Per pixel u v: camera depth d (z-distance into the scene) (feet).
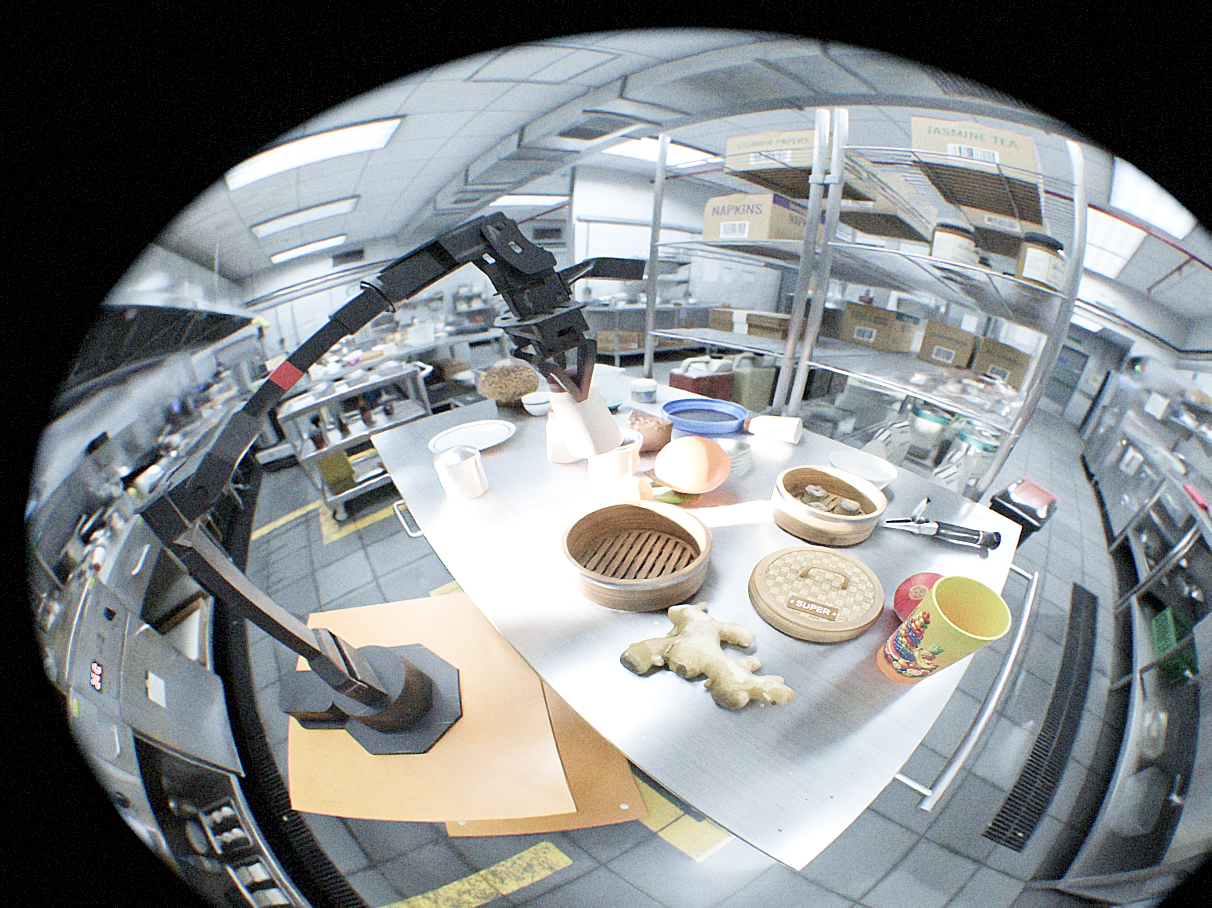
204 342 5.379
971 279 1.573
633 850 2.211
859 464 2.080
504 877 1.798
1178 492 3.335
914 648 0.965
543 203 10.738
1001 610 0.881
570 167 6.443
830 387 5.438
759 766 0.882
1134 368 6.636
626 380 3.505
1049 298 1.155
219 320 5.438
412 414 5.422
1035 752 2.703
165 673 1.249
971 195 1.065
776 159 1.340
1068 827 1.694
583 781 2.703
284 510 5.518
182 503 0.360
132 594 1.150
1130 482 5.801
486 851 1.994
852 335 3.905
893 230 2.870
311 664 0.870
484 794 1.088
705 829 2.416
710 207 2.119
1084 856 0.982
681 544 1.537
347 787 0.939
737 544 1.610
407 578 4.460
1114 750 2.353
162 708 0.931
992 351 3.000
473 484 1.735
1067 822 1.762
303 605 3.833
